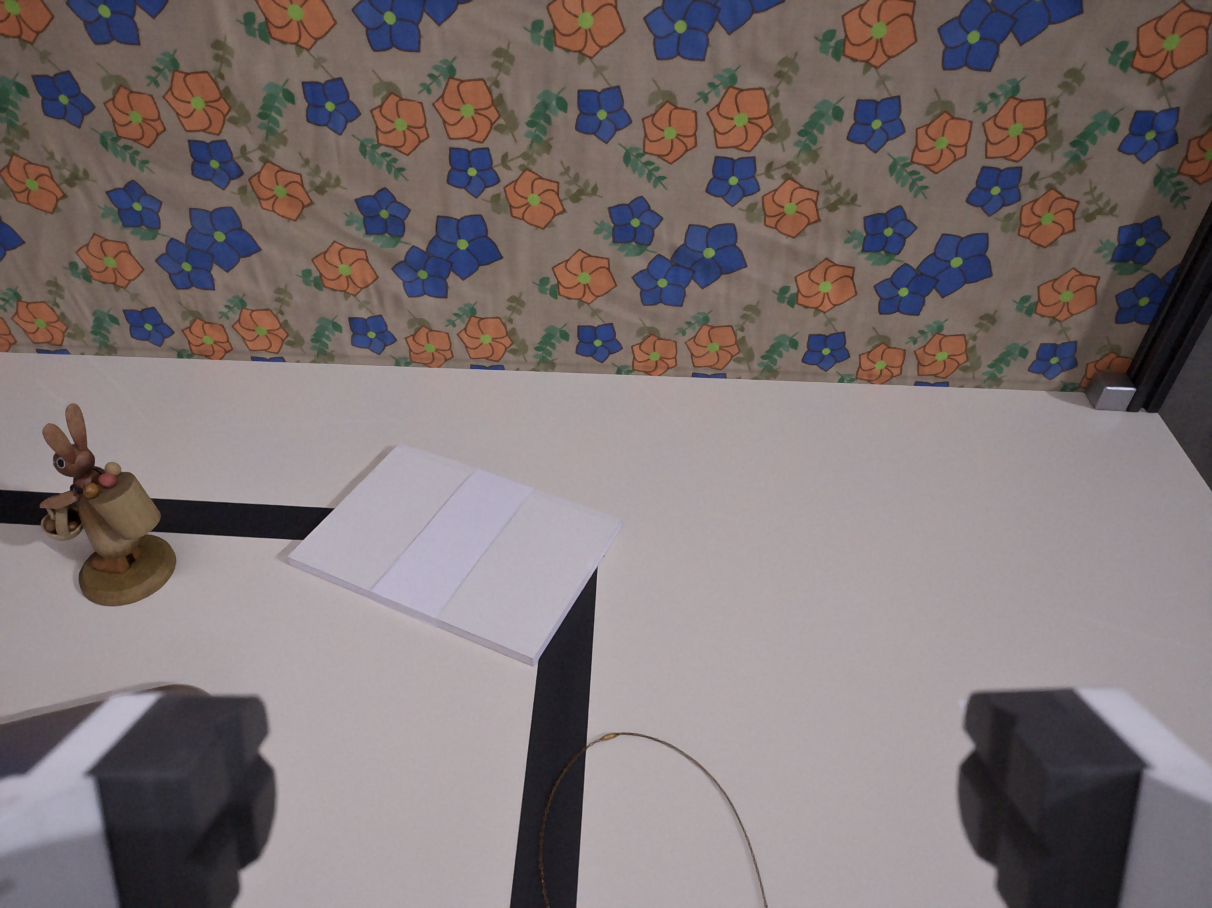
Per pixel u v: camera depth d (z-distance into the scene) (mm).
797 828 525
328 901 488
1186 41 643
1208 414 1027
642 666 609
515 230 764
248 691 588
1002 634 635
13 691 583
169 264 799
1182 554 697
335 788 538
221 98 697
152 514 605
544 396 834
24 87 696
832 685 600
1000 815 88
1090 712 85
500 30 657
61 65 684
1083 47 649
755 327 821
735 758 558
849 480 754
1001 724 87
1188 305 754
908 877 504
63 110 708
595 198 742
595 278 793
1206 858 72
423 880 498
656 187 734
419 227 766
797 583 667
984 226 745
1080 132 690
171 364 861
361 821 523
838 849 516
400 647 617
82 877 77
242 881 495
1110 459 782
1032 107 679
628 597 654
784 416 818
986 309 799
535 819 526
